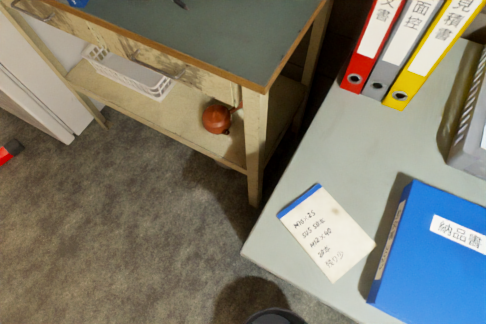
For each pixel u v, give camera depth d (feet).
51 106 4.275
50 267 4.251
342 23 3.069
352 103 2.323
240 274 4.095
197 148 3.610
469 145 2.121
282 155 4.791
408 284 1.657
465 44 2.508
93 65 3.894
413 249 1.730
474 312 1.588
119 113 5.268
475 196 1.985
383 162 2.113
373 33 1.864
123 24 2.070
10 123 5.290
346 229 1.911
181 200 4.564
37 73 3.881
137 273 4.163
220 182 4.653
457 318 1.581
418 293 1.637
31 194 4.719
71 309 4.015
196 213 4.471
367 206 1.991
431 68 1.864
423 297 1.628
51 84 4.124
